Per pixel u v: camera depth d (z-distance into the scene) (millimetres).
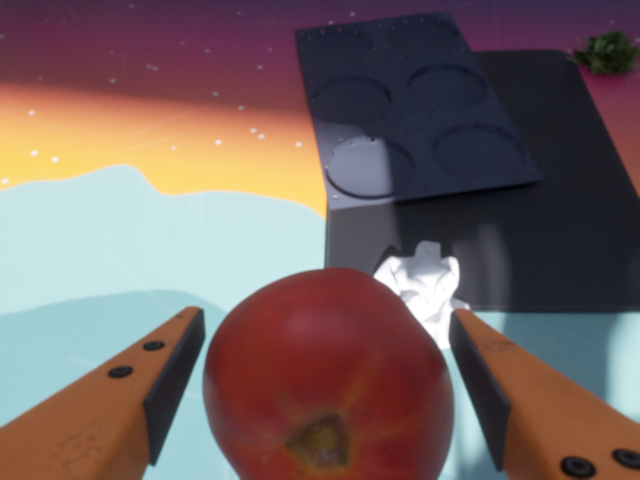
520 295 477
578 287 479
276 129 650
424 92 671
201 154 629
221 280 511
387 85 670
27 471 74
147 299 502
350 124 640
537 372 102
